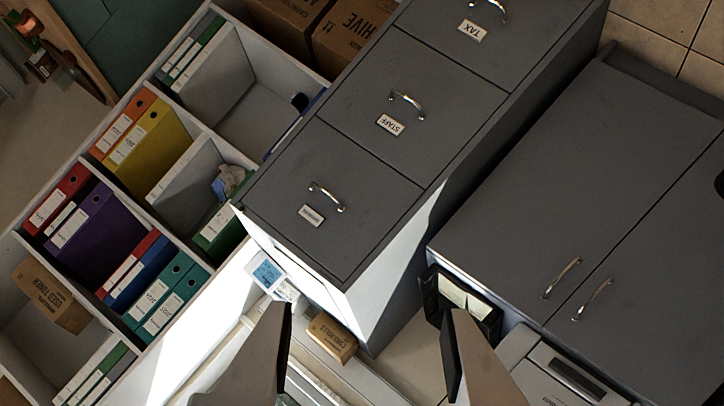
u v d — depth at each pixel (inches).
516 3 69.59
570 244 67.12
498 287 67.97
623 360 63.27
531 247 68.07
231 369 7.11
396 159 69.09
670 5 64.16
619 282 65.04
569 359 66.15
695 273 63.49
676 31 65.87
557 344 66.71
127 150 93.09
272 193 72.05
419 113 68.84
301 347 92.77
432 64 70.53
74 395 86.26
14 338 104.69
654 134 67.55
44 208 94.44
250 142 101.81
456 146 67.66
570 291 66.02
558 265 66.93
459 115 68.37
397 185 68.38
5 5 107.54
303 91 93.56
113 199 92.82
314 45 91.10
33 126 115.40
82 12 93.34
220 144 89.44
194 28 95.42
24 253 98.92
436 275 75.84
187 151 90.59
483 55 69.22
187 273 86.02
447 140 68.08
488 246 69.26
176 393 96.64
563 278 66.50
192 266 86.31
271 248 76.64
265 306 94.42
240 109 103.66
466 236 70.14
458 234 70.42
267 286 83.00
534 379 66.17
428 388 87.13
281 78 95.72
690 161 66.04
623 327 63.97
